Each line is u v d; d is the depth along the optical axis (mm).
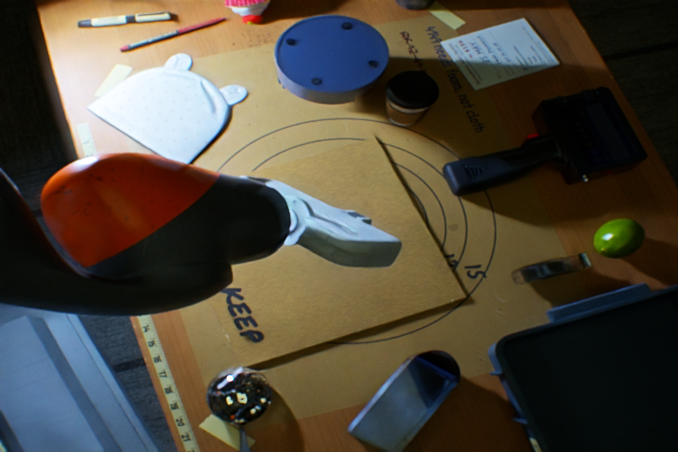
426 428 858
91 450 1388
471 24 1032
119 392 1532
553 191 959
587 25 2032
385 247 668
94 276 488
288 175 943
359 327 887
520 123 987
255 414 829
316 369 873
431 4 1024
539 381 877
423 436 855
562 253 933
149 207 518
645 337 900
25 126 1854
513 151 927
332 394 865
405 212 935
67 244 539
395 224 930
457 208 945
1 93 1880
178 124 949
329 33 880
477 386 876
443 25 1029
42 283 458
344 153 956
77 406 1414
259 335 878
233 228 573
